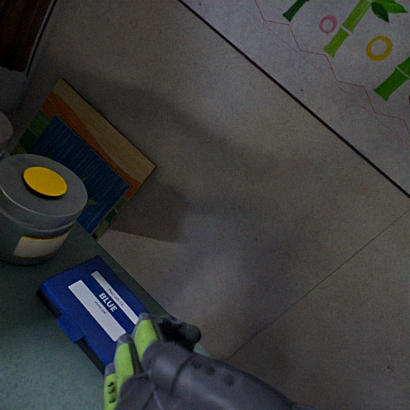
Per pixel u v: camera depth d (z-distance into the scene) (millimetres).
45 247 349
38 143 1339
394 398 1161
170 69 1162
